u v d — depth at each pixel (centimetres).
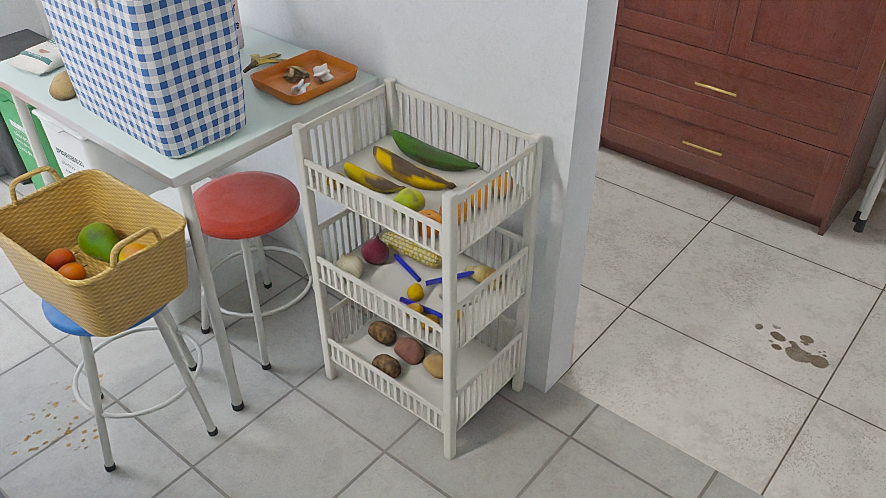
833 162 248.5
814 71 238.8
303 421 202.6
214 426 198.0
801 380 213.5
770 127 256.4
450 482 187.8
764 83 251.4
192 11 146.7
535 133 164.2
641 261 254.4
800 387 211.5
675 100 273.9
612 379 213.9
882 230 267.5
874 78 228.8
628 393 209.9
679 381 213.2
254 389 211.2
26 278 169.7
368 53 190.1
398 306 174.6
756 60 248.7
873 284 245.1
